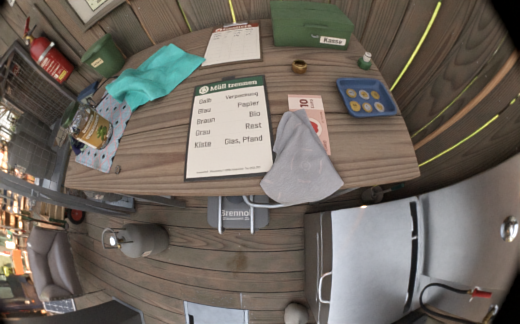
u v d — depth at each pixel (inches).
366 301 14.53
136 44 19.23
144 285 39.09
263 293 35.51
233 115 12.08
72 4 6.65
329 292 17.63
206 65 14.60
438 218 12.71
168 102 13.84
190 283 38.49
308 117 11.27
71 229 49.87
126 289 38.76
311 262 30.15
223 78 13.60
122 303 36.41
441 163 15.68
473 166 8.34
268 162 10.56
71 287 24.58
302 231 39.70
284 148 9.94
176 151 11.95
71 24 9.84
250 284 36.82
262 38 15.24
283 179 9.83
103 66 16.27
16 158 11.02
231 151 11.16
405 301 12.32
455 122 11.52
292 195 9.98
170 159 11.81
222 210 34.93
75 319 14.63
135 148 12.78
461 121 10.16
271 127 11.33
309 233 33.81
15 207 46.95
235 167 10.76
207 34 17.25
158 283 39.11
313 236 30.12
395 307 12.51
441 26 7.16
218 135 11.71
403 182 27.03
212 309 35.29
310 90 12.05
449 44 7.51
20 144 11.93
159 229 41.01
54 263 25.20
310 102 11.66
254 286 36.50
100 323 20.03
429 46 12.11
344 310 14.82
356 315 14.00
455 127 11.69
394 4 10.19
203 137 11.85
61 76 14.60
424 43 12.96
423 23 10.07
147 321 34.03
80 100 22.88
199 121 12.38
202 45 16.37
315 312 21.89
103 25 13.48
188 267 40.21
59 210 37.20
